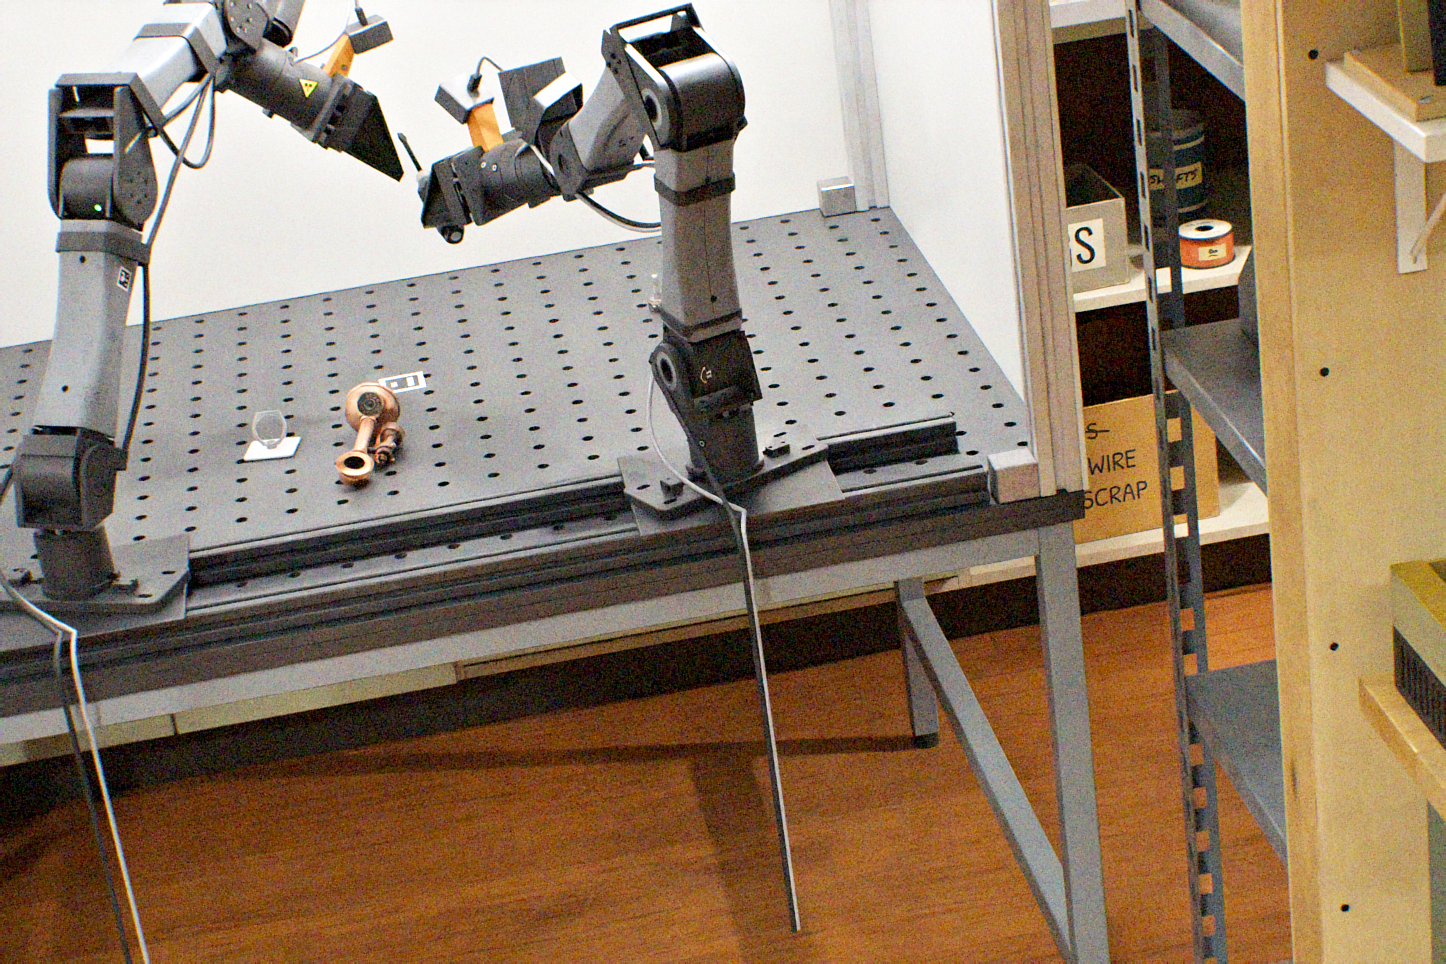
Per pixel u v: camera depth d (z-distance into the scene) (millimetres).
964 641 4034
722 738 3866
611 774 3815
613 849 3639
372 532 2736
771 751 2663
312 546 2732
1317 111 2082
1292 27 2054
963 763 3726
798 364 3053
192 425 3112
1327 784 2304
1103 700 3830
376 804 3821
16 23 3275
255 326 3376
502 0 3352
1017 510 2673
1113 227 3835
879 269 3287
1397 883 2351
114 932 3607
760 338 3136
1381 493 2210
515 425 2996
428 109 3388
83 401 2606
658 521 2644
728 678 4020
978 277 3002
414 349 3239
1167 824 3529
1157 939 3306
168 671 2603
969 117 2899
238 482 2960
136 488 2969
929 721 3758
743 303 3242
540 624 2654
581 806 3748
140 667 2596
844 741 3817
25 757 3822
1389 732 2191
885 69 3340
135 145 2644
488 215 2883
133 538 2852
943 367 2994
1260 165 2161
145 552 2726
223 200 3391
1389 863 2342
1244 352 2610
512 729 3964
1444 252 2140
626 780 3795
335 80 2901
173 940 3572
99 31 3293
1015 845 3137
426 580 2621
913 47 3138
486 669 3897
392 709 3960
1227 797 3569
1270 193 2148
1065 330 2612
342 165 3397
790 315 3189
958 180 3016
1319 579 2231
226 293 3435
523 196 2859
